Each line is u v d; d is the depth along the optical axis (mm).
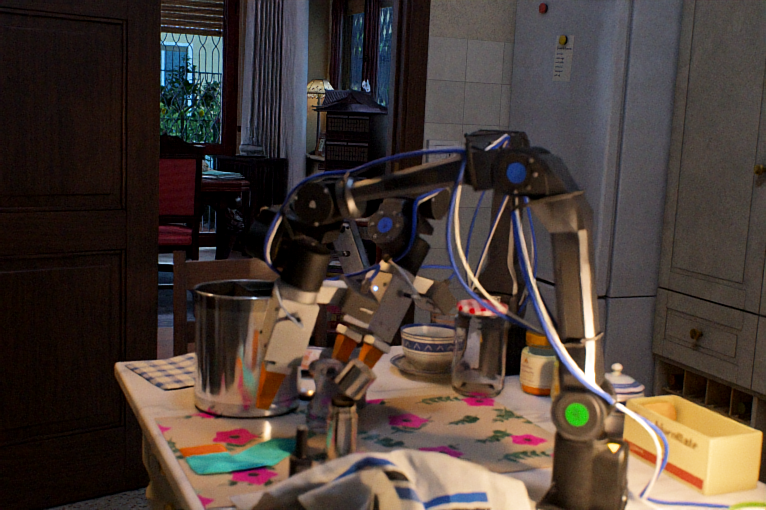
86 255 2828
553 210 1077
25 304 2734
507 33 3431
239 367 1378
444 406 1499
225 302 1369
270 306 1277
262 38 7731
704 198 2865
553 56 3182
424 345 1643
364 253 4398
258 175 7396
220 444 1277
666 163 3029
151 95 2873
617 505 1100
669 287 3015
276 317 1235
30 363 2768
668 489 1206
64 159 2743
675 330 2994
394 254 1369
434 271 3464
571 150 3096
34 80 2658
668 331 3028
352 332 1405
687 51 2920
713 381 2927
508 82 3464
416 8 3261
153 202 2928
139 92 2849
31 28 2634
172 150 5318
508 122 3490
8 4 2582
